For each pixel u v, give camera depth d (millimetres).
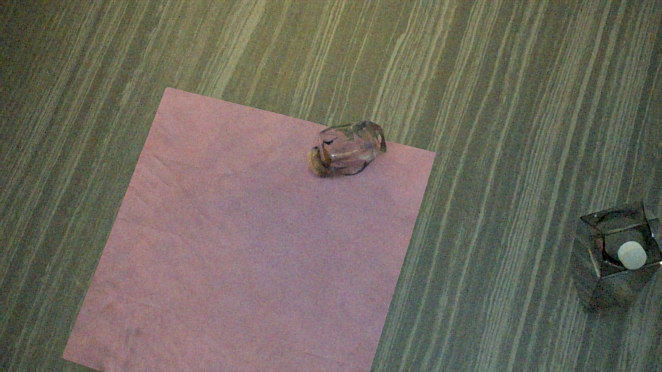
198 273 1199
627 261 919
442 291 1146
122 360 1176
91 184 1262
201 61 1299
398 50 1261
